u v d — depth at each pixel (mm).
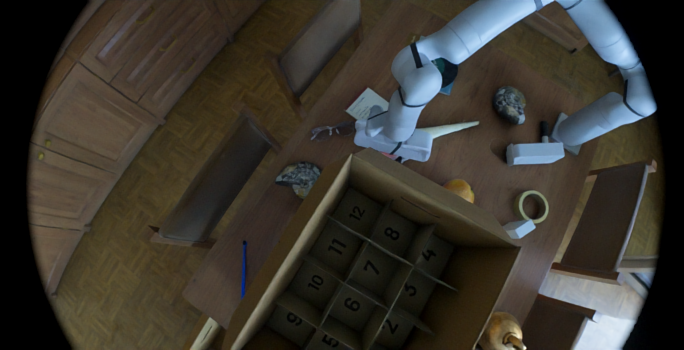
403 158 760
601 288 1438
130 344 1362
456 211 484
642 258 1224
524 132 825
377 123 644
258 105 1647
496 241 505
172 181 1550
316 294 719
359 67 864
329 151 807
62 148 1073
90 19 980
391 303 588
